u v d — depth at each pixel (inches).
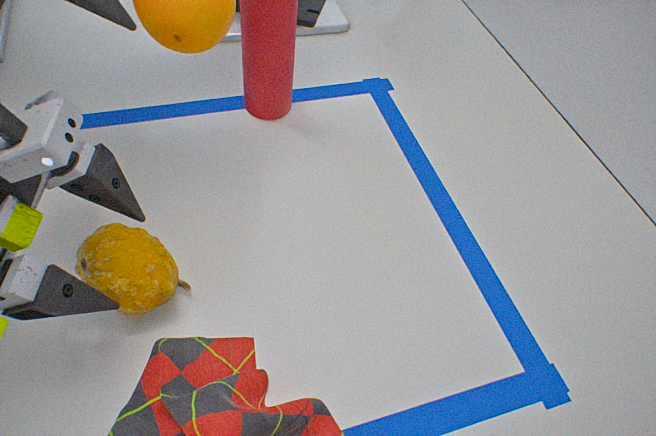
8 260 10.24
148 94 19.98
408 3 26.50
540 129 20.91
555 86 21.68
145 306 12.78
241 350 13.60
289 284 15.13
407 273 15.78
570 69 20.68
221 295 14.69
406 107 20.99
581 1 19.50
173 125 19.00
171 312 14.20
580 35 19.86
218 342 13.70
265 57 17.13
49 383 12.68
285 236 16.24
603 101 19.36
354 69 22.34
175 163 17.79
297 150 18.78
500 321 15.00
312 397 13.07
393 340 14.30
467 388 13.62
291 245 16.04
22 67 20.30
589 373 14.23
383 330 14.47
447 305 15.19
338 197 17.50
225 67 21.55
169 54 21.76
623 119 18.62
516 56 23.79
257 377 12.69
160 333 13.78
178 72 21.04
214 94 20.36
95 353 13.27
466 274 15.97
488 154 19.63
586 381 14.07
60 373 12.86
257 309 14.51
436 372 13.82
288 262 15.62
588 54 19.64
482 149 19.79
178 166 17.71
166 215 16.32
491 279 15.92
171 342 13.34
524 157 19.72
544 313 15.33
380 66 22.67
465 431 12.90
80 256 12.38
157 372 13.02
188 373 12.82
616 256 17.01
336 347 14.01
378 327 14.51
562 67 21.09
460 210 17.65
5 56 20.63
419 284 15.57
